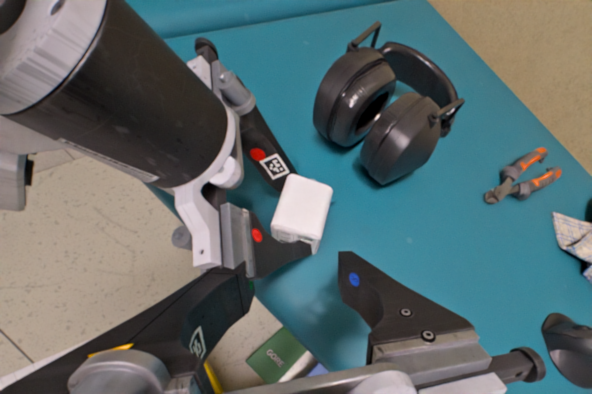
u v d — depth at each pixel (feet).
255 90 0.894
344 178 0.909
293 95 0.951
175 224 2.700
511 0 1.508
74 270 2.276
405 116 0.717
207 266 0.368
